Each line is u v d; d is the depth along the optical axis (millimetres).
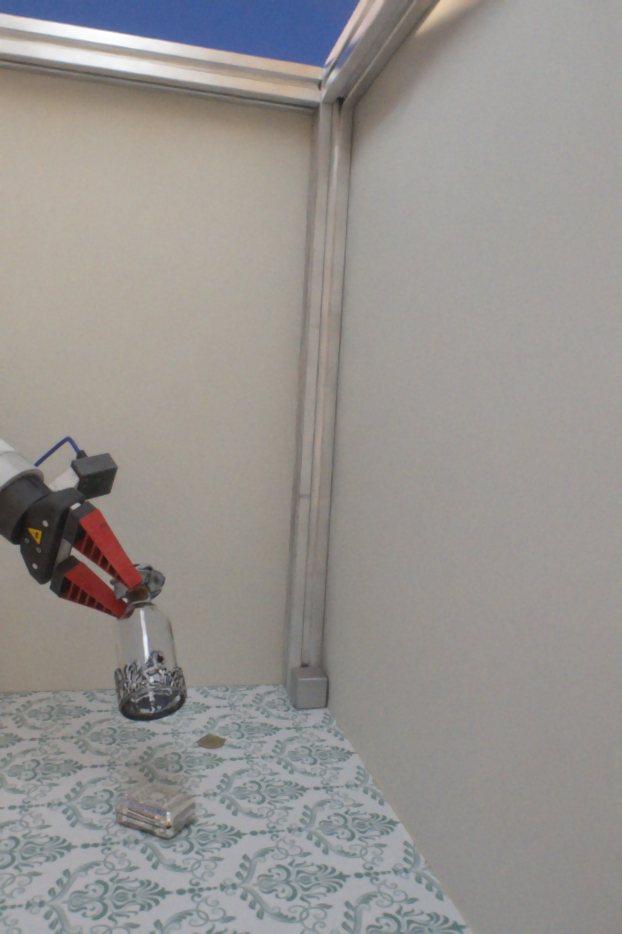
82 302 850
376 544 726
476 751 506
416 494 630
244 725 812
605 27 395
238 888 535
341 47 775
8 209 825
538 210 455
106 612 697
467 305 547
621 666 362
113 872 545
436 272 606
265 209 889
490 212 517
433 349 606
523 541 457
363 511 770
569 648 405
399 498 669
